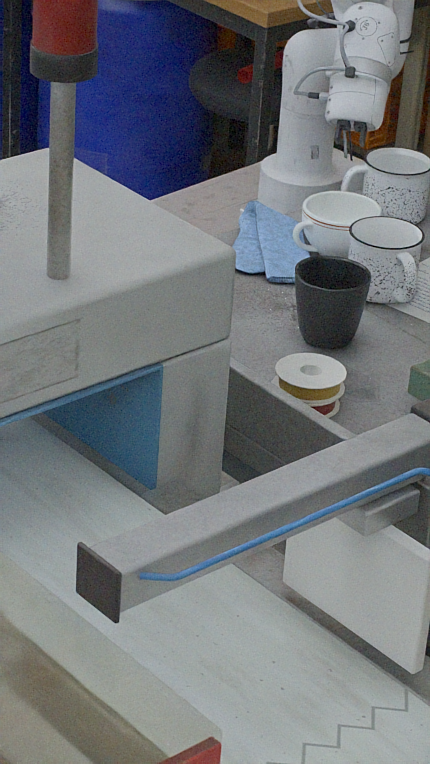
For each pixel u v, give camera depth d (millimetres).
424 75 4474
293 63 2723
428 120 4503
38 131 4396
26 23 4467
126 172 4272
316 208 2496
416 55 4438
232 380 2074
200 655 1714
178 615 1762
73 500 1913
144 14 4112
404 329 2317
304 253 2456
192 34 4185
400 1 2703
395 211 2546
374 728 1643
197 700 1660
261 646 1730
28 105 4573
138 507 1909
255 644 1732
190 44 4190
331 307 2220
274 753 1607
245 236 2489
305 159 2785
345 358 2247
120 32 4124
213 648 1723
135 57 4146
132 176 4281
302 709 1658
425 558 1640
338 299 2213
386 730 1641
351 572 1721
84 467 1966
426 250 2507
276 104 3946
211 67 4069
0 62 4468
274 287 2391
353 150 4691
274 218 2504
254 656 1717
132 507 1909
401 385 2200
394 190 2532
